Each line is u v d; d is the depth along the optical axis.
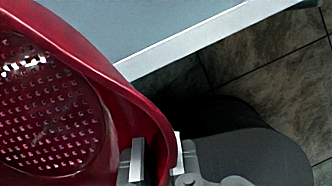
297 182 0.652
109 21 0.302
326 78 0.922
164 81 0.875
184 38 0.313
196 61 0.871
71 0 0.294
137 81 0.867
